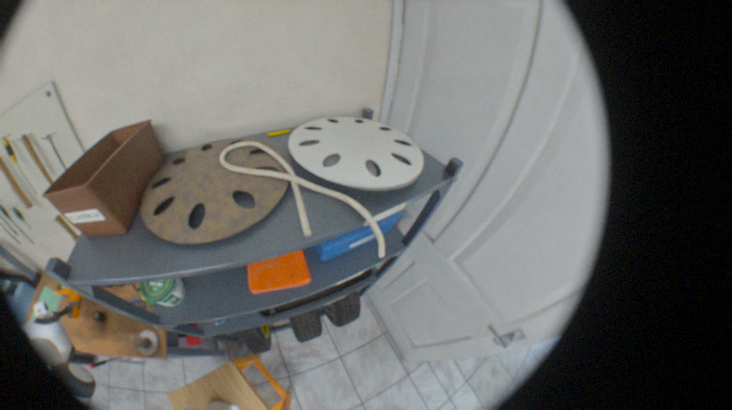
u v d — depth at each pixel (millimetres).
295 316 744
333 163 404
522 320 191
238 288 496
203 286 491
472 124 406
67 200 175
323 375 762
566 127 138
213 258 243
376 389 618
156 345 393
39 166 280
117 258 216
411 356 693
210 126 546
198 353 613
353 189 363
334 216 309
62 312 252
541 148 212
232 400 354
